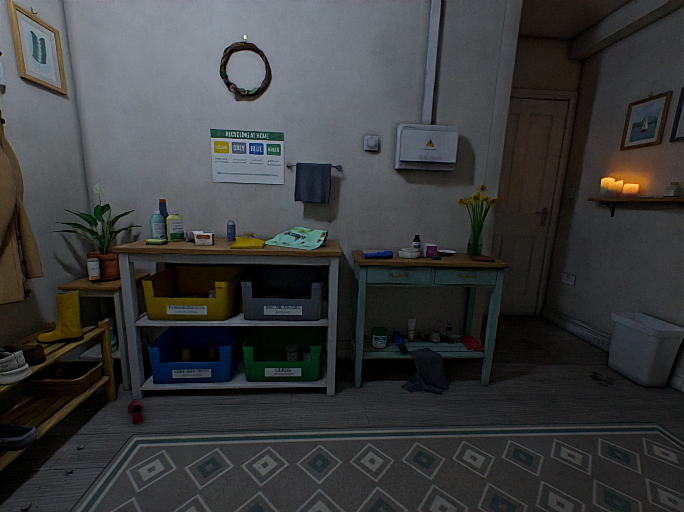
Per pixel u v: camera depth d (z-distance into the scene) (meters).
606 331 2.348
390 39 1.745
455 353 1.815
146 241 1.538
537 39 2.553
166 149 1.768
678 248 1.895
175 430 1.409
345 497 1.113
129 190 1.795
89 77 1.674
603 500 1.142
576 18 2.291
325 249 1.579
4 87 1.313
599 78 2.453
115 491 1.113
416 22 1.739
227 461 1.248
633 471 1.273
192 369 1.630
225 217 1.863
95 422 1.446
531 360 2.153
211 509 1.058
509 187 2.775
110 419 1.467
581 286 2.574
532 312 3.023
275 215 1.882
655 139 2.030
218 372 1.647
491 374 1.957
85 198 1.762
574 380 1.925
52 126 1.543
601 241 2.401
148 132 1.745
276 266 1.942
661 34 2.021
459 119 1.855
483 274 1.695
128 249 1.451
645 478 1.243
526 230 2.859
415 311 2.069
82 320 1.757
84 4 1.611
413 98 1.813
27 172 1.417
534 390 1.805
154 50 1.672
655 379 1.876
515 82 2.604
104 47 1.653
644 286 2.084
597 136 2.456
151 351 1.584
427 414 1.567
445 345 1.912
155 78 1.697
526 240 2.881
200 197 1.831
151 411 1.527
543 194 2.806
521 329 2.685
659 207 2.003
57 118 1.571
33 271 1.273
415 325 2.088
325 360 1.923
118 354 1.684
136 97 1.707
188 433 1.387
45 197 1.509
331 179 1.866
